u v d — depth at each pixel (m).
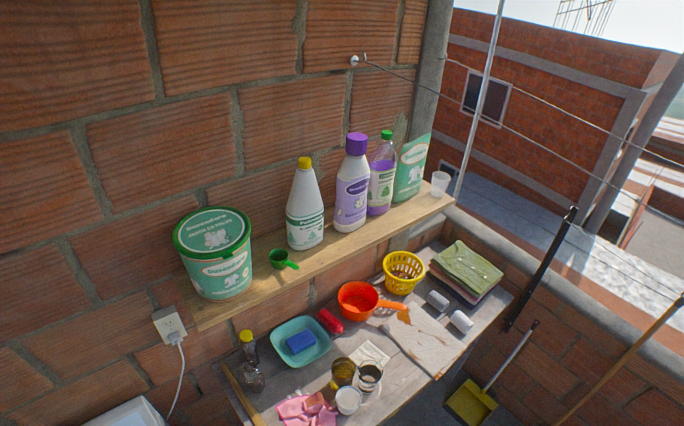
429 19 0.892
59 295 0.618
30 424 0.717
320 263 0.862
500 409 1.731
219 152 0.727
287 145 0.841
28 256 0.544
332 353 1.159
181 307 0.878
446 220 1.685
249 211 0.872
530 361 1.502
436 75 1.042
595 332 1.179
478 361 1.821
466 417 1.692
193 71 0.593
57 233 0.560
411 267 1.453
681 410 0.988
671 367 0.983
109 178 0.588
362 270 1.405
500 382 1.714
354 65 0.831
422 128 1.146
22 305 0.574
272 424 0.930
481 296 1.326
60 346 0.673
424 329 1.259
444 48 0.998
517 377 1.600
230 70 0.643
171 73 0.568
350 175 0.859
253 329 1.135
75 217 0.571
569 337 1.287
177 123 0.627
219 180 0.771
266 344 1.165
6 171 0.460
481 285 1.328
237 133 0.736
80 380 0.752
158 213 0.699
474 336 1.245
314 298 1.274
